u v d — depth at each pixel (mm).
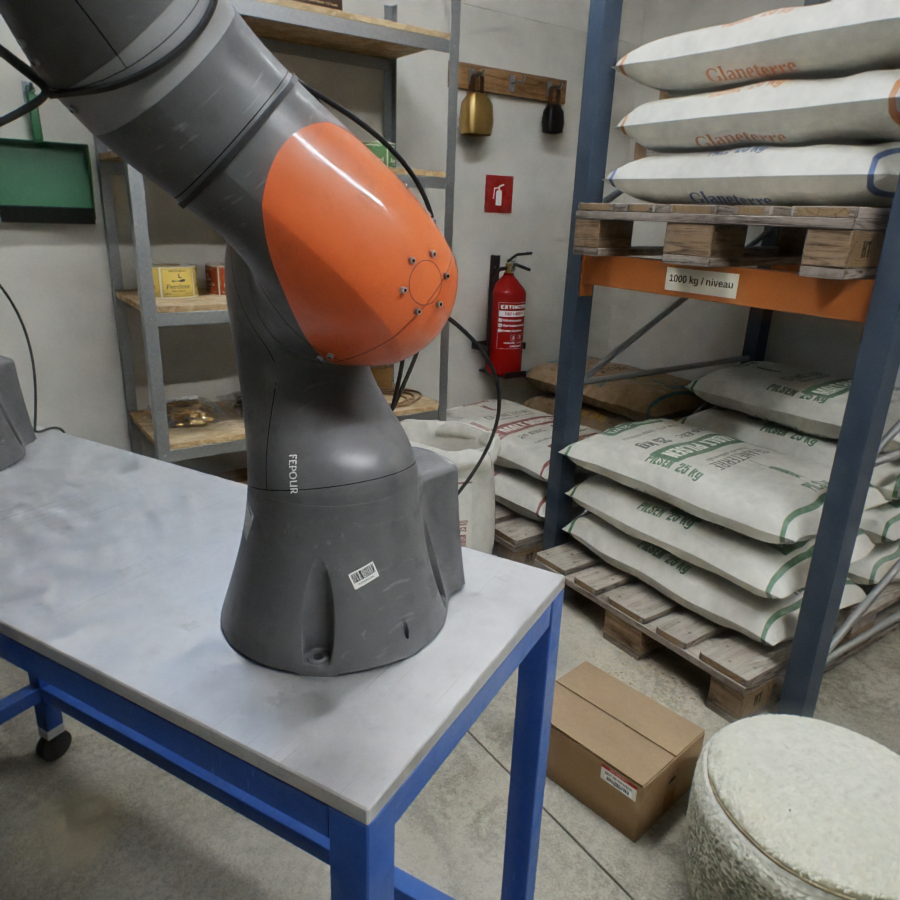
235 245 537
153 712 622
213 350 2477
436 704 623
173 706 609
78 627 716
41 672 710
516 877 977
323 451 639
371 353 596
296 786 547
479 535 2295
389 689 640
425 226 562
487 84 2772
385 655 669
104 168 2120
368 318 558
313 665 652
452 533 794
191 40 450
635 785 1426
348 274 532
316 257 524
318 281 536
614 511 2171
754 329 2820
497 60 2789
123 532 921
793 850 1128
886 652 2142
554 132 2996
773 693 1902
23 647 715
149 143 482
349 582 653
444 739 618
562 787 1589
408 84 2607
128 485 1072
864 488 1604
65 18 418
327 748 568
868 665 2076
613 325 3567
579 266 2157
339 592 651
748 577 1799
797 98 1591
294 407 653
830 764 1286
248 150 491
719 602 1919
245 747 568
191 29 453
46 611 741
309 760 555
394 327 568
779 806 1192
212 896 1316
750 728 1377
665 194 1942
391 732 588
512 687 1919
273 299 571
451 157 2313
